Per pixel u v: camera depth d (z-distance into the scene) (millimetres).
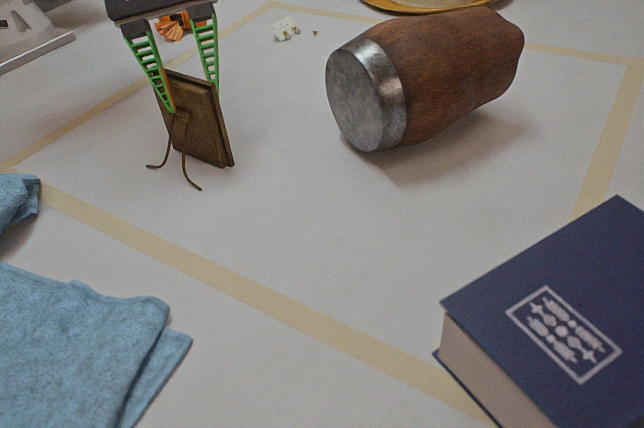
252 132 603
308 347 376
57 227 501
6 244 488
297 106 640
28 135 639
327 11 871
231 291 422
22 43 795
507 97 616
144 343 371
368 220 473
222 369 368
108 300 420
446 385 345
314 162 548
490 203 477
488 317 310
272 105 647
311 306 404
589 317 307
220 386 358
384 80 458
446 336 334
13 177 495
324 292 414
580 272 331
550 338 298
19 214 502
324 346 376
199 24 835
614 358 288
